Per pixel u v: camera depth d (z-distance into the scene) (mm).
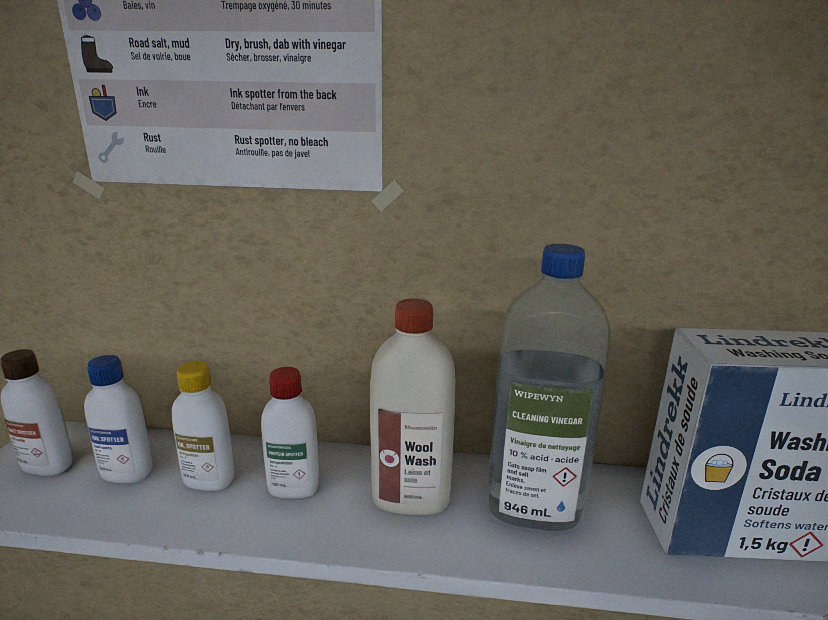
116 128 550
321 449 642
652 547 511
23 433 566
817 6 448
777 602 458
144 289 612
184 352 636
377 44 495
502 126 508
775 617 452
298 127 529
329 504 558
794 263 523
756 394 440
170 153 552
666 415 509
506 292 566
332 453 636
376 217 553
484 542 514
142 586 787
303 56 505
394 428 504
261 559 495
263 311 606
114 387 547
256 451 637
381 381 493
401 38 491
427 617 745
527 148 513
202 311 614
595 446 619
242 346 625
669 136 495
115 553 513
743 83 473
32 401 554
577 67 484
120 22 513
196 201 568
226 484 571
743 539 493
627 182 513
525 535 523
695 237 524
